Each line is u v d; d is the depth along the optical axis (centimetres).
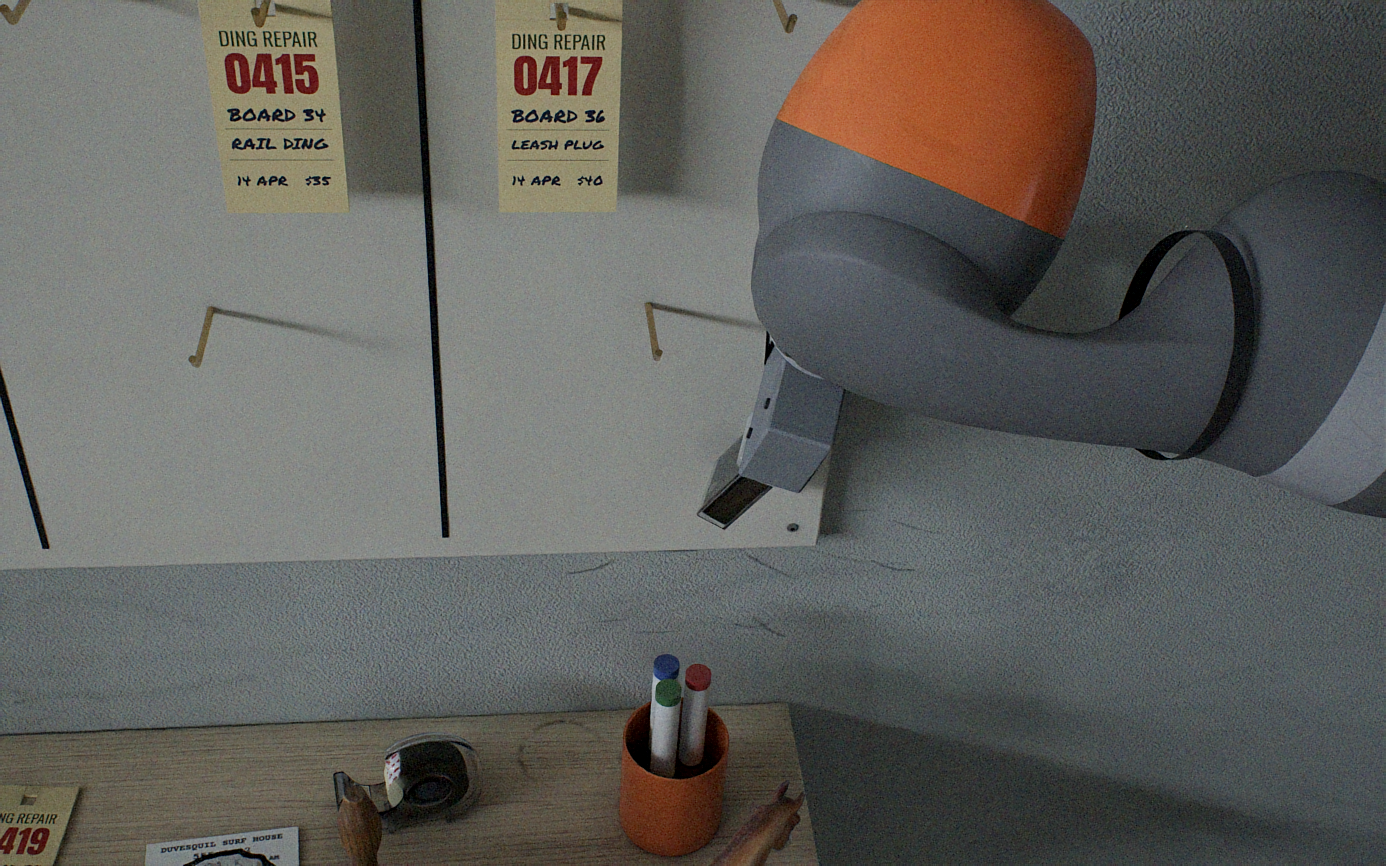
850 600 116.2
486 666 116.5
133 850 108.6
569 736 118.5
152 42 80.9
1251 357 62.9
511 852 110.5
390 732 117.7
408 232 89.8
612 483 103.7
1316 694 129.4
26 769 113.1
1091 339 62.7
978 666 122.5
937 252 61.8
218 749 115.5
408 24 81.8
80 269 89.0
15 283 89.1
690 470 103.7
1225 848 142.5
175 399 95.5
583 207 85.7
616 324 95.5
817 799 131.2
